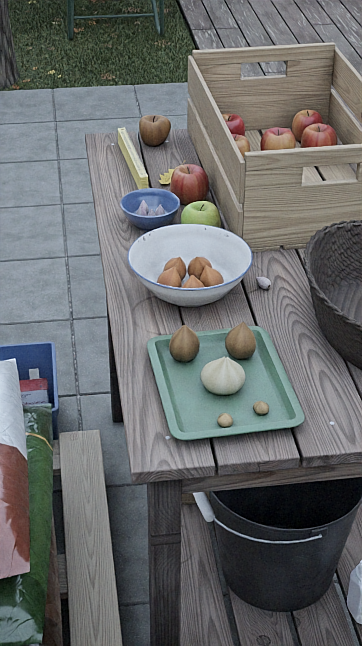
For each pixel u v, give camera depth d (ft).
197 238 5.642
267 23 16.507
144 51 15.693
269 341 5.015
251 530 5.427
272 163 5.512
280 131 6.678
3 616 5.337
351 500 5.892
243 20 16.619
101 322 9.548
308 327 5.217
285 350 5.053
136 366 4.938
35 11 17.053
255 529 5.403
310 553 5.511
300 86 7.000
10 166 12.212
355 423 4.602
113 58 15.363
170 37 16.065
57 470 7.368
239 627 5.818
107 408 8.522
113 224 6.078
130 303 5.386
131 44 15.759
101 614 6.216
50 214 11.245
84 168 12.178
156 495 4.614
